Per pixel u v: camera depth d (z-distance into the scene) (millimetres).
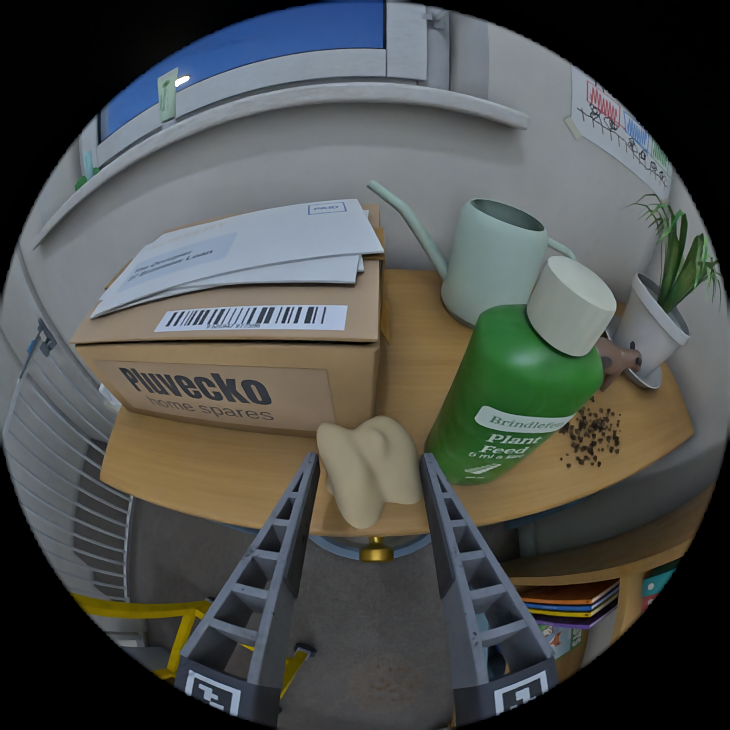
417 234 250
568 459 184
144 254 179
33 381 586
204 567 662
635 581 103
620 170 171
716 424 109
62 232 201
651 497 254
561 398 83
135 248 292
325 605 630
